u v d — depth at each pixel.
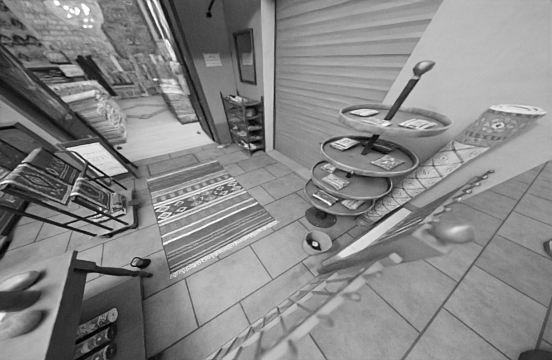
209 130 3.038
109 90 6.938
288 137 2.437
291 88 1.854
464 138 0.726
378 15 0.965
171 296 1.174
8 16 5.033
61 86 3.495
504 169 0.773
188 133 3.703
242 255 1.405
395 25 0.928
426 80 0.830
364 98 1.277
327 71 1.402
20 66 1.979
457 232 0.350
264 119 2.349
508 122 0.608
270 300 1.143
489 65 0.663
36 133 1.810
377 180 1.079
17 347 0.512
